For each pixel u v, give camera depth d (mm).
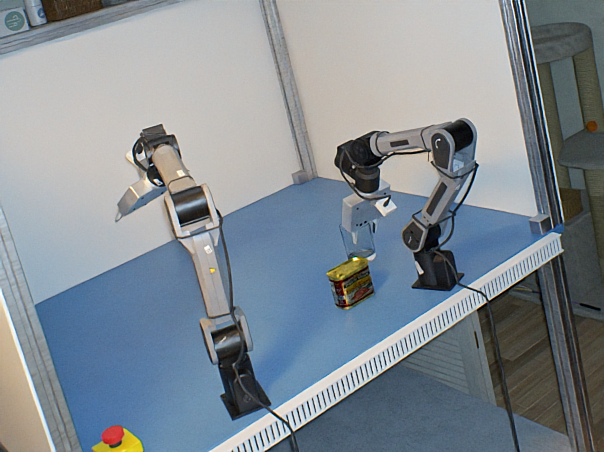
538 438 2420
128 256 2627
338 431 2664
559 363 2264
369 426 2652
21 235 2432
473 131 1831
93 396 1882
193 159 2745
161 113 2673
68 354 2107
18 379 1445
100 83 2552
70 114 2502
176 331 2093
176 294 2304
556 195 2162
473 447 2447
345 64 2675
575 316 3444
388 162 2661
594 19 3506
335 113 2797
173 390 1828
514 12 2043
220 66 2790
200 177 2763
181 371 1899
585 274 3523
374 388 2845
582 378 2271
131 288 2415
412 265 2145
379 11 2474
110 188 2584
